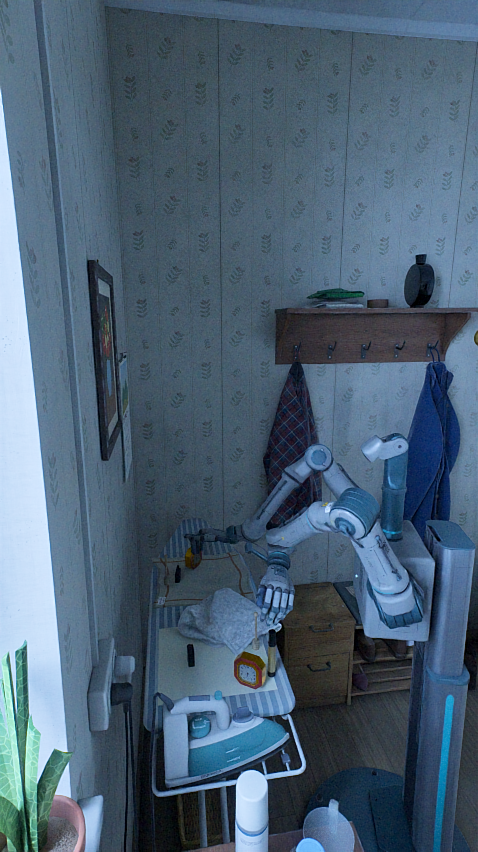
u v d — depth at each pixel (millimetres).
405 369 2184
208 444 2109
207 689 1139
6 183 506
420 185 2010
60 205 707
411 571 1203
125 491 1677
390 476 1266
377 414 2211
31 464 575
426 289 1929
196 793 1762
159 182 1843
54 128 687
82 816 597
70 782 685
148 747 1954
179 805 1601
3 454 567
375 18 1816
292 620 2051
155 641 1309
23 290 531
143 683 2201
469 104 1971
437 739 1334
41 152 646
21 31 581
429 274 1921
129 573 1725
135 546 2064
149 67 1756
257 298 2002
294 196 1936
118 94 1758
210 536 1586
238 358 2045
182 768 913
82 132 1024
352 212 1988
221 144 1850
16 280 528
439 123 1968
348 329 2079
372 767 1870
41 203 632
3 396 553
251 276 1978
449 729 1322
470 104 1972
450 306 2152
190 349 2003
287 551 1270
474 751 1944
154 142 1810
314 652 2066
